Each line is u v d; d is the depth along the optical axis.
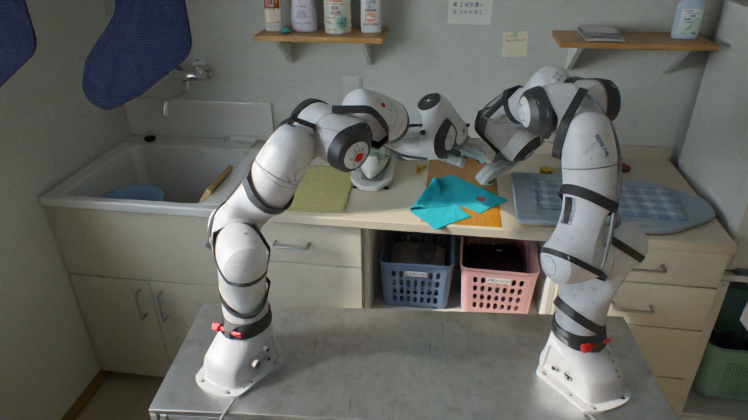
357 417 1.232
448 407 1.254
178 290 1.933
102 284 1.977
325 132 1.196
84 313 2.063
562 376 1.299
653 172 1.922
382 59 2.013
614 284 1.205
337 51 2.025
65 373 2.003
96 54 0.562
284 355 1.407
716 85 1.732
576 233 1.140
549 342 1.313
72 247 1.915
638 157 2.020
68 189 1.861
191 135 2.267
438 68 1.996
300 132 1.172
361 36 1.819
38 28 1.767
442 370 1.354
